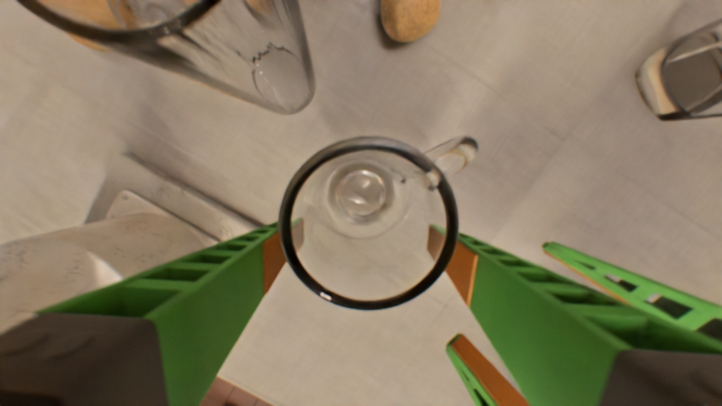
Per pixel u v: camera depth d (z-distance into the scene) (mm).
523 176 212
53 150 214
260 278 79
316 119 207
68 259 132
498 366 238
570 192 214
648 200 214
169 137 211
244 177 215
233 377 244
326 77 202
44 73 205
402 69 201
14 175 217
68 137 212
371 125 207
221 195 218
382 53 199
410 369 240
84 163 215
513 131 207
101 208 205
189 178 216
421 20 166
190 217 205
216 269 56
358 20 196
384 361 239
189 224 204
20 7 198
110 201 204
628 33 195
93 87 206
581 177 212
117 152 199
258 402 1233
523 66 199
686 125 204
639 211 215
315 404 247
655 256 221
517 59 199
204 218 205
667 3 192
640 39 196
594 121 205
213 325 53
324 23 197
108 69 204
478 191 214
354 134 209
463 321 232
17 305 110
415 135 208
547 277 63
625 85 201
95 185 218
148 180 201
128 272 138
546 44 197
